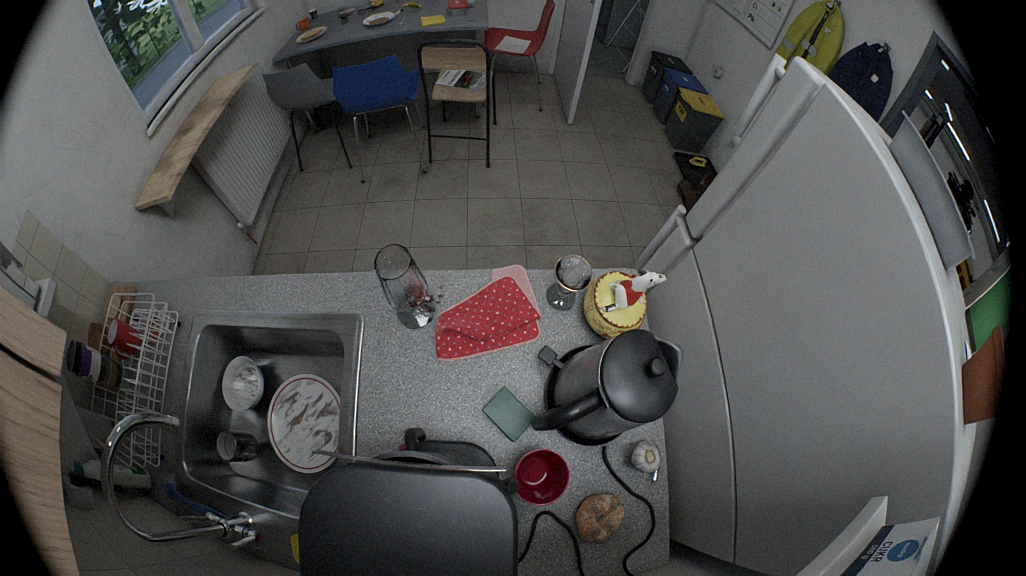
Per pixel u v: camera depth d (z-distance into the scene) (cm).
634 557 42.5
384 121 220.2
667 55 218.0
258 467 60.0
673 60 214.6
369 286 63.8
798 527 18.7
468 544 19.4
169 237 94.7
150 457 37.5
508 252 173.6
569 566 42.5
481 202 187.5
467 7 168.7
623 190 196.7
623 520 45.9
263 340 65.5
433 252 172.4
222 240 135.2
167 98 78.9
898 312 11.5
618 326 53.2
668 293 58.4
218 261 132.4
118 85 44.9
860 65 53.4
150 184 75.1
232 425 63.6
